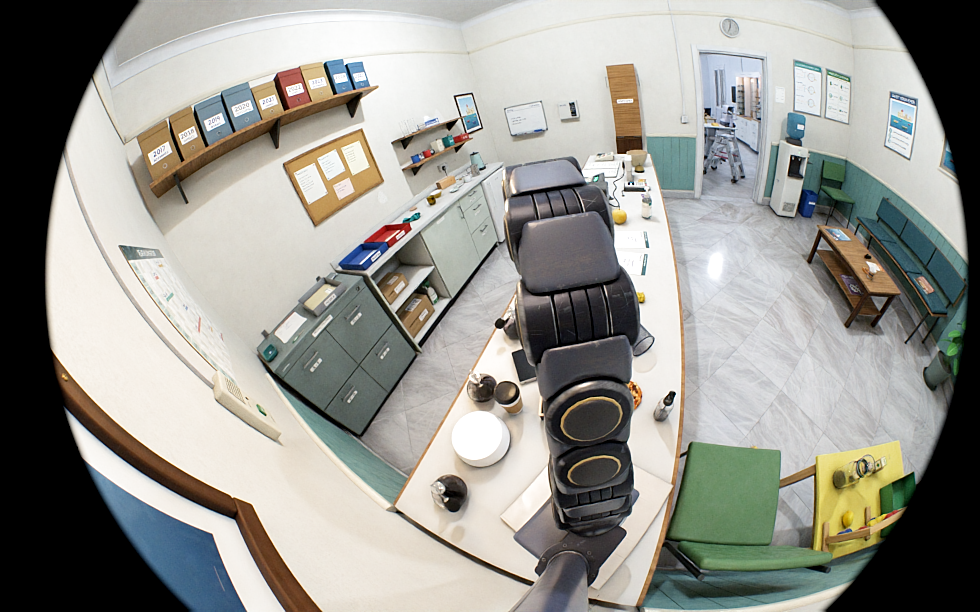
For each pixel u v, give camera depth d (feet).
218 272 3.303
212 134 2.295
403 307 7.229
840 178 4.929
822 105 4.095
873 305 2.534
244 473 0.574
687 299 6.053
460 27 8.715
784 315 4.451
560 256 0.441
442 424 2.176
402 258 7.805
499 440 1.774
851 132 3.632
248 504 0.378
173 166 1.786
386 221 7.400
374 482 2.113
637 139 9.465
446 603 0.528
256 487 0.562
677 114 8.183
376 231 6.705
